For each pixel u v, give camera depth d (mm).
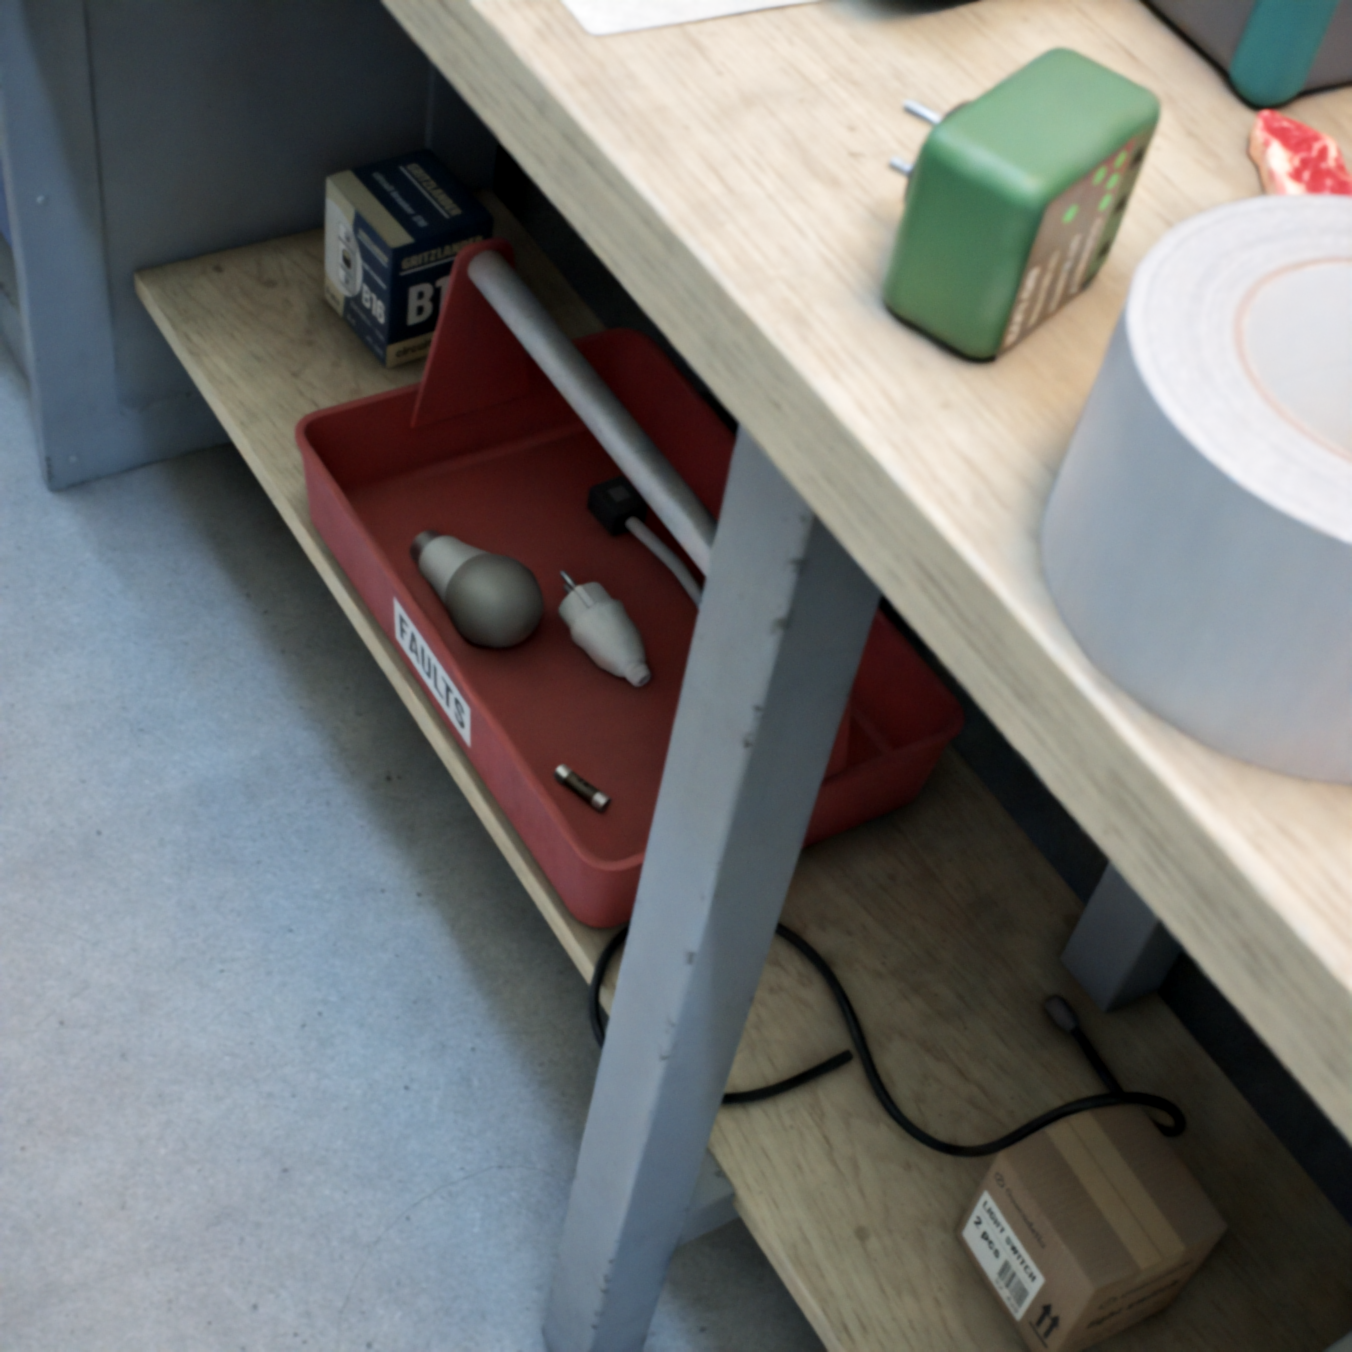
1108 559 500
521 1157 1348
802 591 708
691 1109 1002
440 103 1583
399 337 1499
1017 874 1298
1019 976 1249
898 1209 1138
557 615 1376
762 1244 1129
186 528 1660
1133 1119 1083
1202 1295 1130
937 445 562
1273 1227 1163
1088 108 564
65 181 1459
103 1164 1305
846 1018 1208
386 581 1297
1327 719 486
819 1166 1149
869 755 1336
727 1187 1138
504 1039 1402
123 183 1487
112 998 1381
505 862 1495
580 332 1572
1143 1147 1072
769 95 657
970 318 572
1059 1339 1061
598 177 637
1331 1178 1231
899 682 1312
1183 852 501
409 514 1416
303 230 1606
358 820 1501
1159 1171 1065
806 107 656
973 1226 1108
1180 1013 1305
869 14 696
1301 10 659
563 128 646
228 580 1631
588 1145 1070
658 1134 1003
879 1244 1123
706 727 792
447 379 1390
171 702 1546
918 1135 1156
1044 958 1260
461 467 1452
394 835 1497
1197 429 463
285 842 1480
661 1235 1112
